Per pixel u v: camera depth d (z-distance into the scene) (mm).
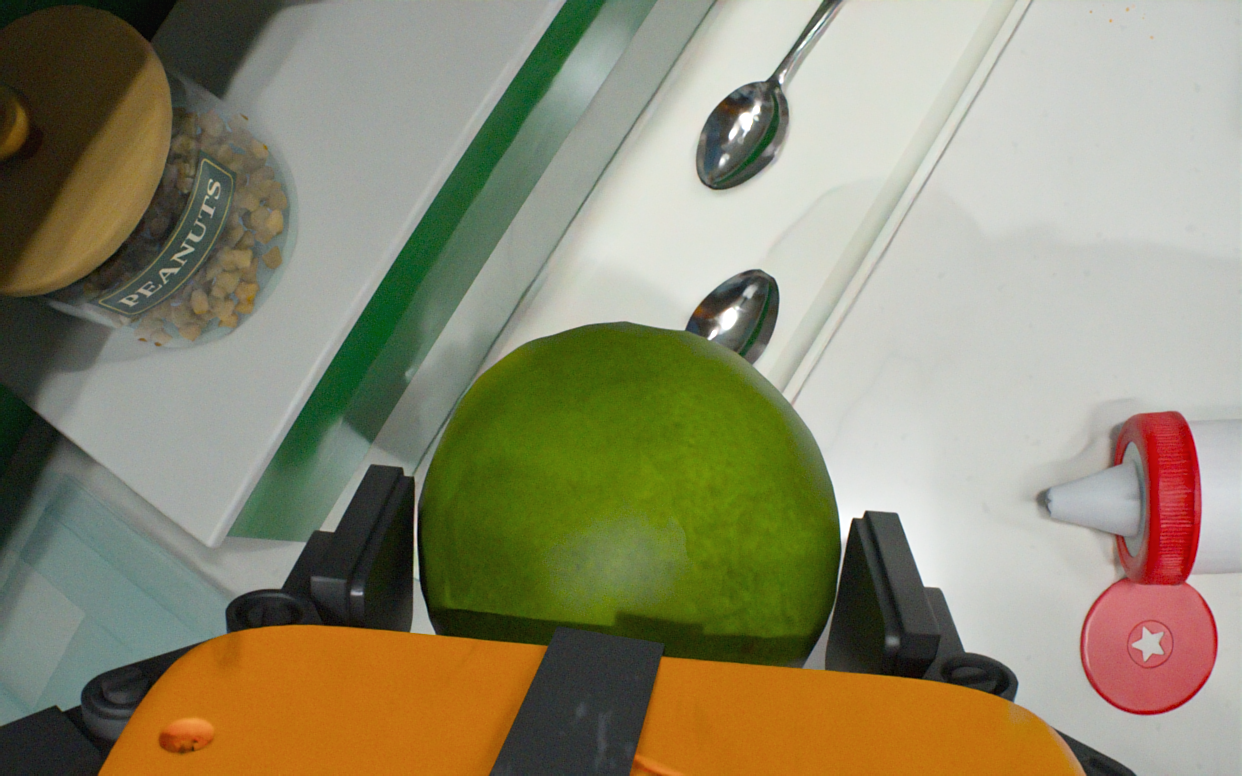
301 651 125
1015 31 435
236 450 379
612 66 459
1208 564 358
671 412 181
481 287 459
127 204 291
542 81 413
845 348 431
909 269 430
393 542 183
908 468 420
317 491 435
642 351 193
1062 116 427
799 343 428
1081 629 401
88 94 298
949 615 180
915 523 417
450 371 457
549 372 192
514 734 110
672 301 441
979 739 120
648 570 171
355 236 381
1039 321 419
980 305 424
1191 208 414
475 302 459
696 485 175
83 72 300
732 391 188
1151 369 409
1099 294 416
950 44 435
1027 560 408
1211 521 349
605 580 172
